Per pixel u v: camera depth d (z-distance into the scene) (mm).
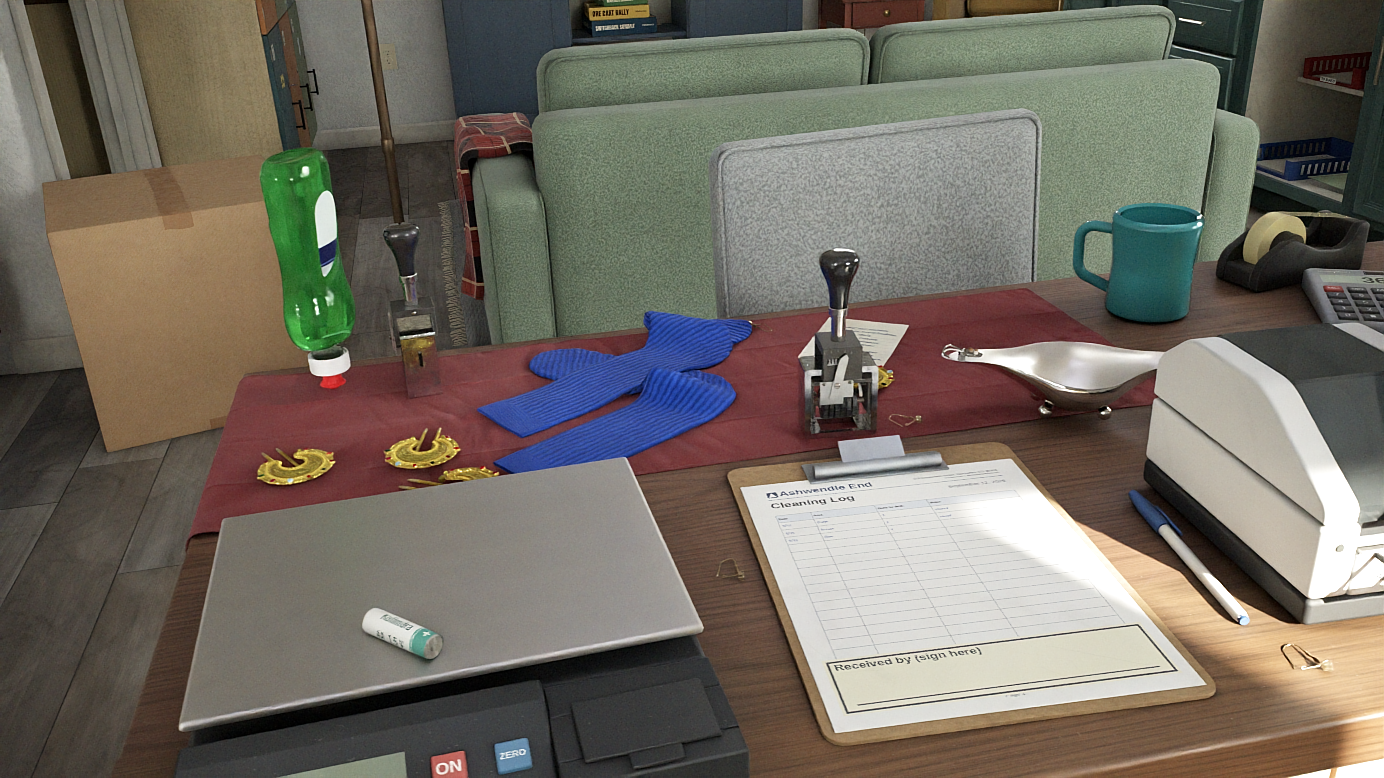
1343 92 4075
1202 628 721
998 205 1440
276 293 2734
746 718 661
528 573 719
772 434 979
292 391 1099
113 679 1927
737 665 704
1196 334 1142
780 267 1369
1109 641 705
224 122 4222
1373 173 3442
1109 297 1195
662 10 5565
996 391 1039
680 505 880
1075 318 1193
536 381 1097
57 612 2110
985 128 1409
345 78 5402
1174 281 1152
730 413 1018
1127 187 2635
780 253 1365
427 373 1063
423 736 603
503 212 2350
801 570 787
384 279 3740
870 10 5332
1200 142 2636
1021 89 2498
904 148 1379
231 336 2720
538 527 768
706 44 2463
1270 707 654
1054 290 1269
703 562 808
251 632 674
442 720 610
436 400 1067
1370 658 689
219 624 683
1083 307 1220
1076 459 922
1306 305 1200
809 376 943
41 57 4133
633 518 773
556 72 2419
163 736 667
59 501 2487
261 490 924
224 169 2944
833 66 2531
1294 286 1251
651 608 680
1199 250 2755
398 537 763
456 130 2889
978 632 718
